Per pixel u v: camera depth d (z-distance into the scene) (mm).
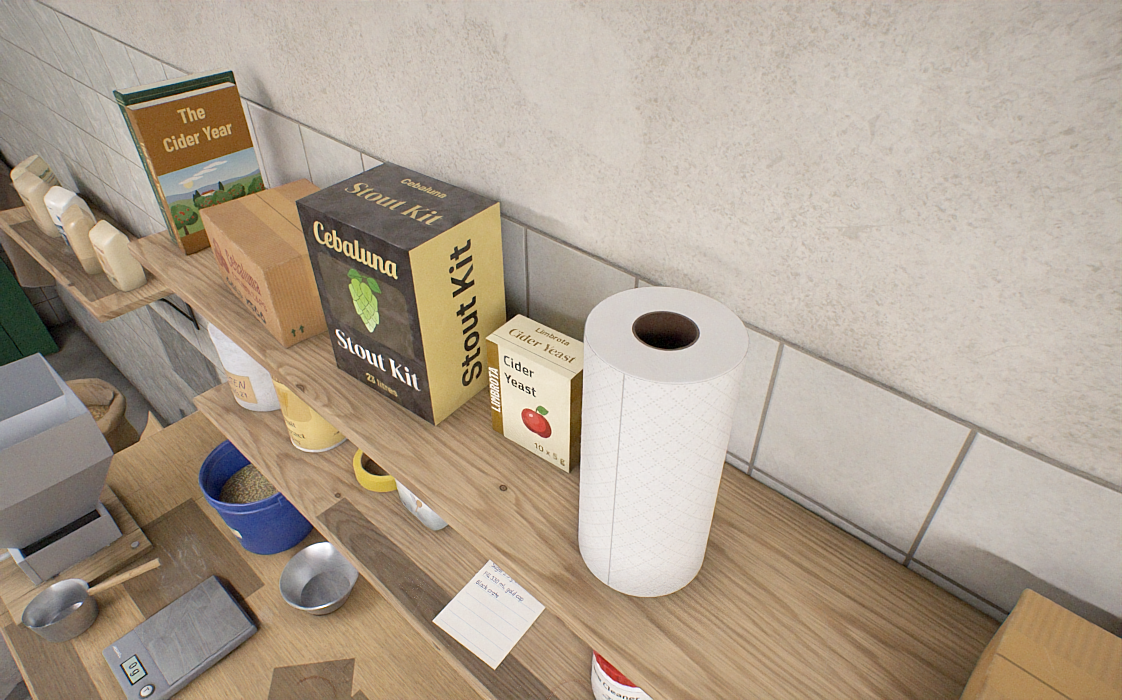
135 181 1684
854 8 426
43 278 2921
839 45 442
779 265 547
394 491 1058
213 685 1283
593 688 806
